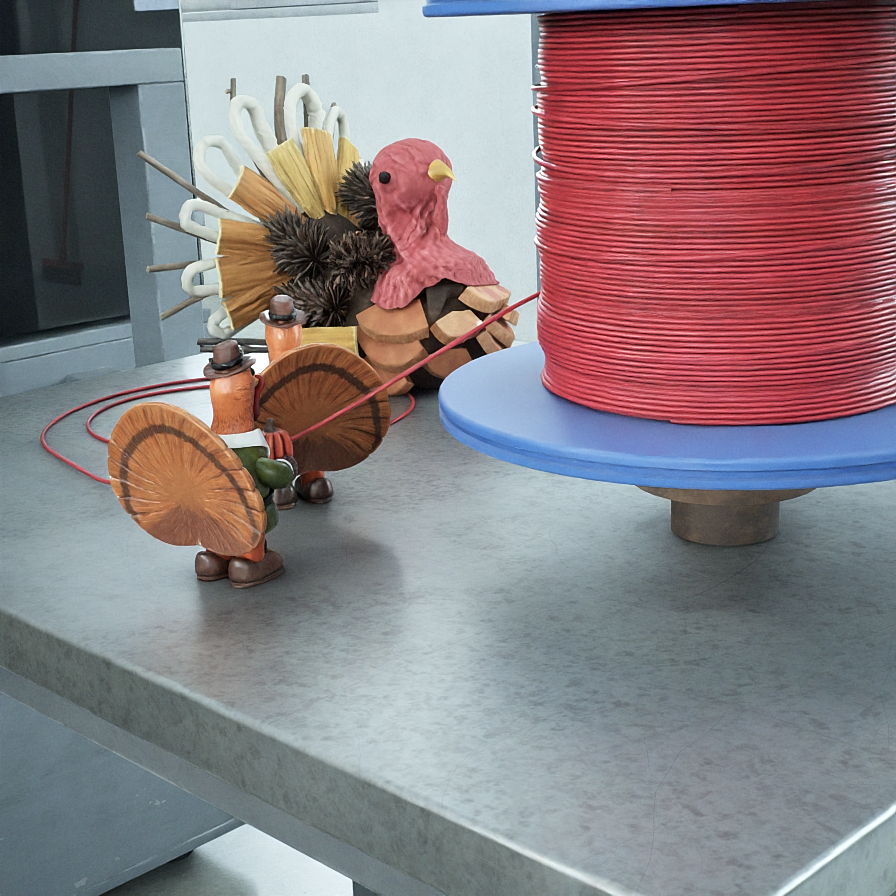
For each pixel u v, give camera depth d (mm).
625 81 567
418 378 944
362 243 933
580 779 464
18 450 861
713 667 539
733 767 467
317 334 943
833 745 479
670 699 515
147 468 620
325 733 501
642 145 572
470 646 566
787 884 405
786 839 426
